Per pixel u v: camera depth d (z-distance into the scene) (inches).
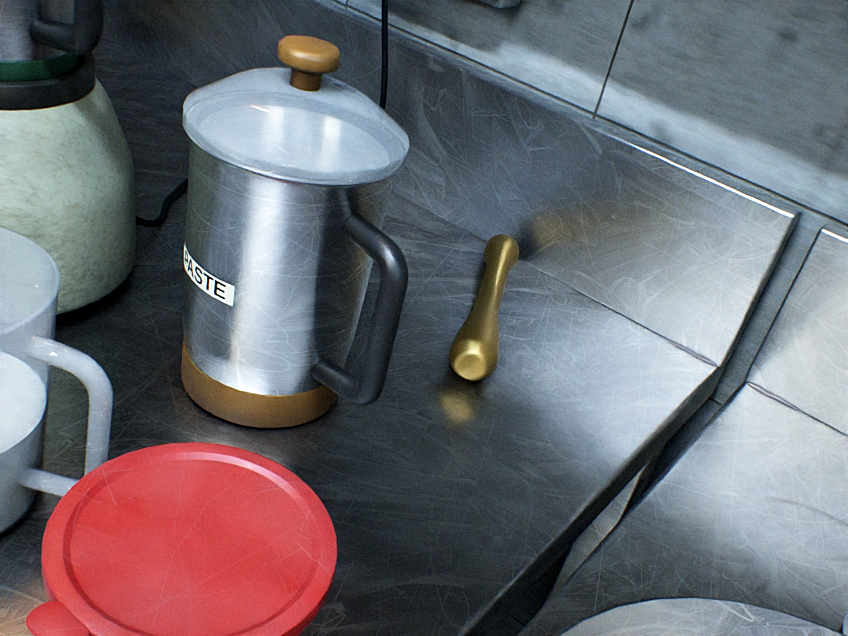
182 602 14.55
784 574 23.30
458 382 27.19
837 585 23.39
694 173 29.49
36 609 13.79
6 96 22.01
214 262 21.05
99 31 20.84
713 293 30.46
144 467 16.80
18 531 19.21
